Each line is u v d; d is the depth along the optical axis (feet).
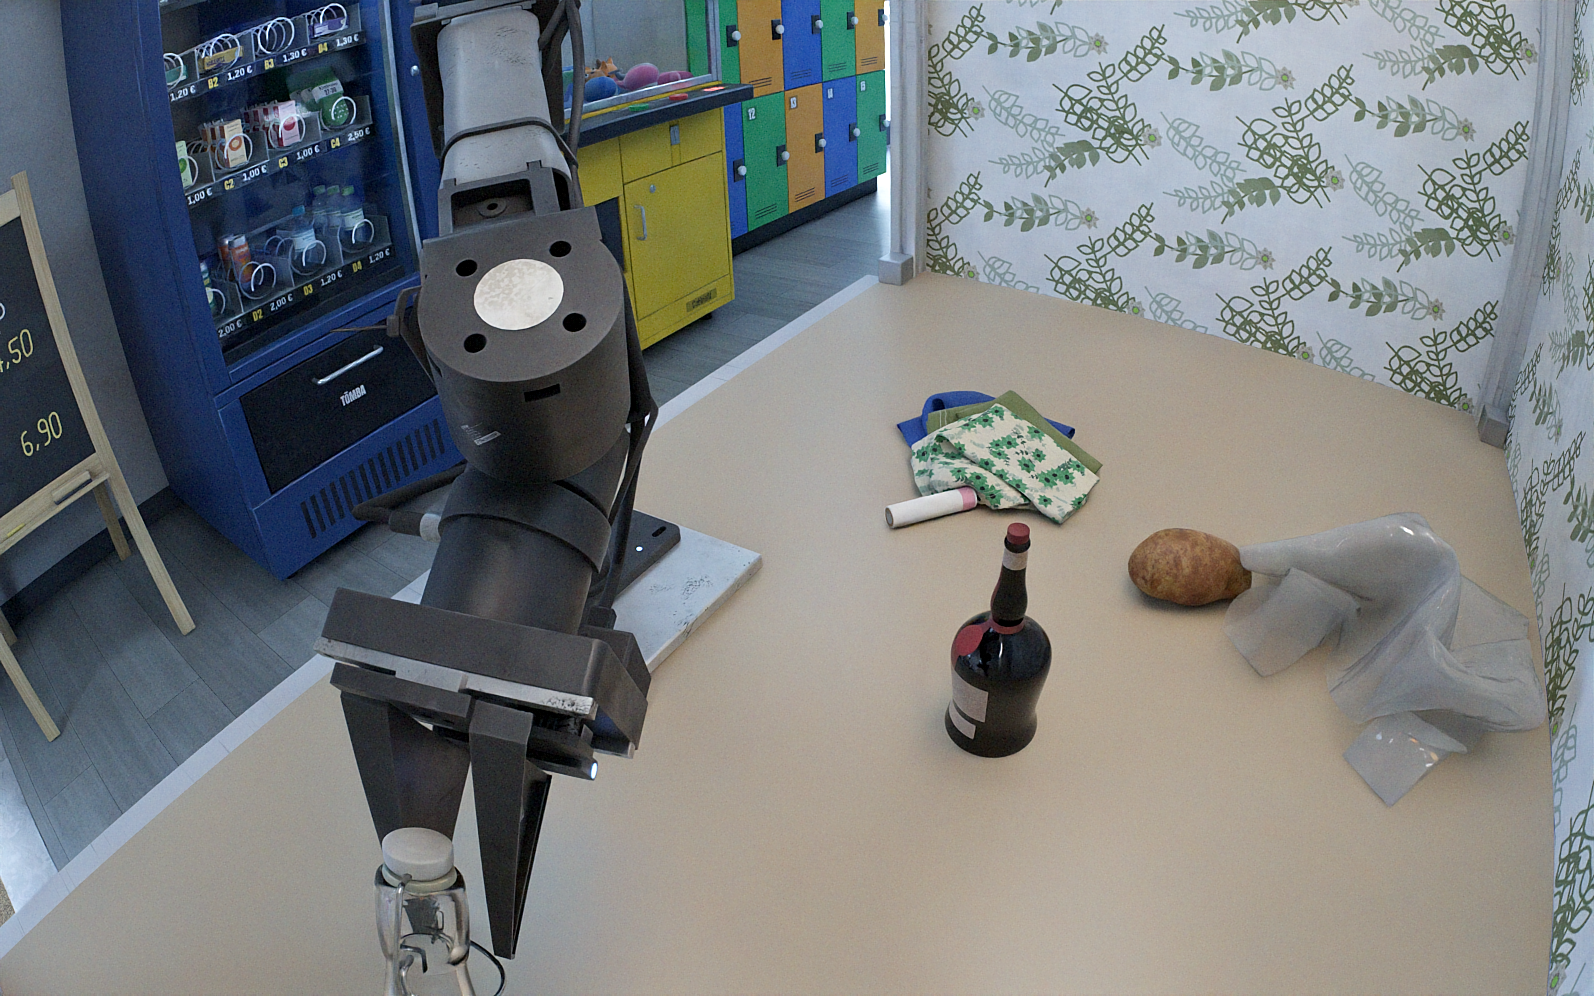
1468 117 2.535
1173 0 2.995
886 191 14.843
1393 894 1.445
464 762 1.036
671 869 1.660
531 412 0.814
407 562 6.623
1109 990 1.389
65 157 5.201
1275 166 3.144
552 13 1.480
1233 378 3.337
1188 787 1.760
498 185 1.143
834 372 3.389
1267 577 2.321
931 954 1.488
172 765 4.769
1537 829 1.479
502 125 1.221
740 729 1.967
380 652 0.868
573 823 1.749
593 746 1.008
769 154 11.727
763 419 3.106
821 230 12.988
